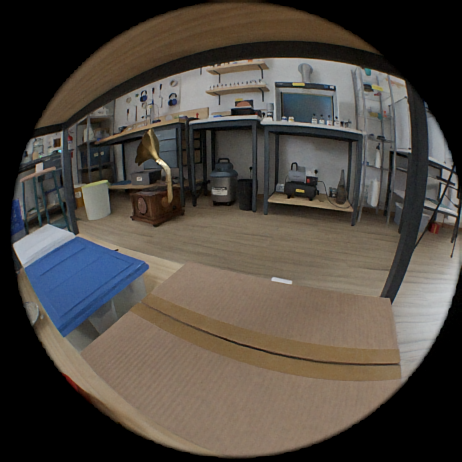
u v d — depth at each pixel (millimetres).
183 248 1270
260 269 1055
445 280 716
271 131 1682
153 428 181
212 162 2354
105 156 2762
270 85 1857
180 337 224
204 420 122
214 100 2127
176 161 1926
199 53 384
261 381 168
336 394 136
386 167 1727
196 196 2012
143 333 222
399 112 1192
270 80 1831
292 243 1321
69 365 243
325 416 114
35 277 291
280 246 1286
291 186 1778
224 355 202
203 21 229
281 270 1040
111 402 205
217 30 274
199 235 1451
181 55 390
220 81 2006
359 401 117
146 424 185
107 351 181
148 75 450
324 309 263
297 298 292
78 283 313
